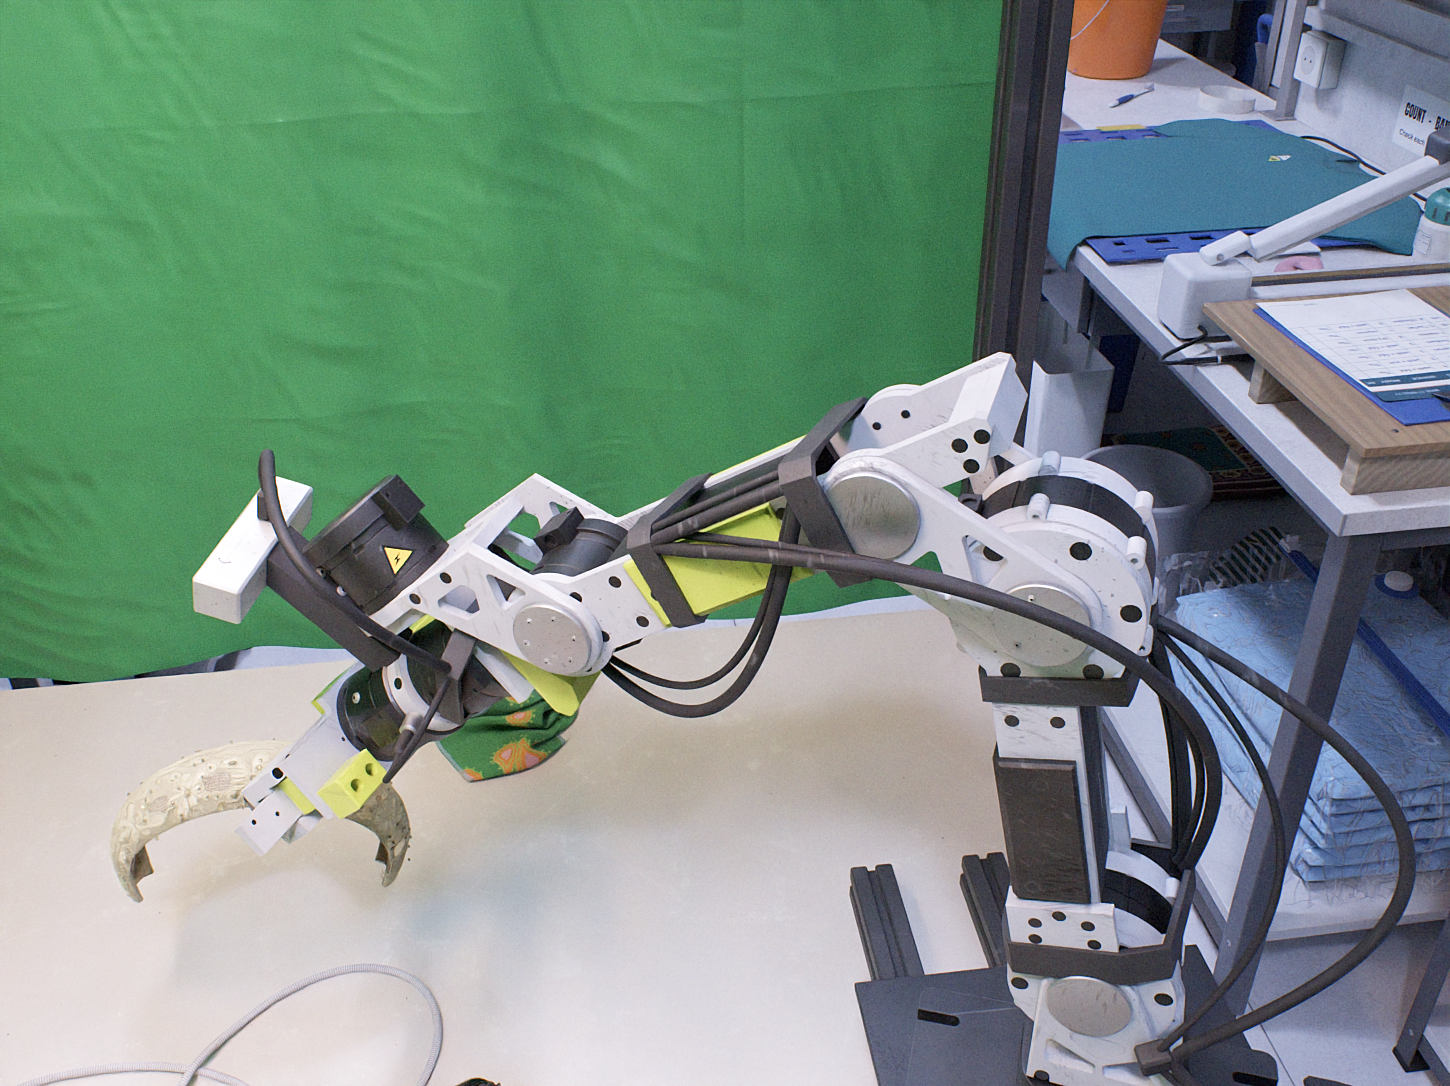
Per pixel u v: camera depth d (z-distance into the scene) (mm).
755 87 985
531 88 977
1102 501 556
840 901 951
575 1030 864
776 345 1098
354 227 1019
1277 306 1686
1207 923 2058
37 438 1059
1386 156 2368
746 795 1044
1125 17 2853
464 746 1098
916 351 1129
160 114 955
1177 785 663
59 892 974
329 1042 861
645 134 1002
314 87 959
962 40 995
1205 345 1766
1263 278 1778
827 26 971
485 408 1103
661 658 1194
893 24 981
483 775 1062
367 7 939
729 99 987
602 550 663
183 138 964
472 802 1044
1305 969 1981
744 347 1095
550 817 1029
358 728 746
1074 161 2396
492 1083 719
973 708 1127
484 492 1151
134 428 1079
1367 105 2410
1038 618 518
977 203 1068
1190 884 669
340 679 768
